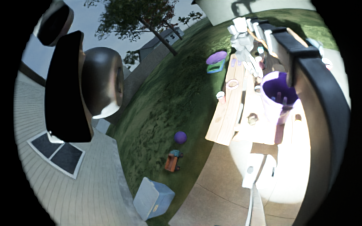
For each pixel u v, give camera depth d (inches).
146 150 86.15
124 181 76.33
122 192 57.11
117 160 112.27
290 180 12.81
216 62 80.26
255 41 26.54
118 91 2.05
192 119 70.00
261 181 19.42
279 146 24.40
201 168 44.40
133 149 104.82
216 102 63.57
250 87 20.08
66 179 20.02
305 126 6.79
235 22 8.80
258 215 2.85
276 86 11.83
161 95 137.99
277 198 12.43
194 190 38.38
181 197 39.26
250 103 18.22
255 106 16.99
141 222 32.86
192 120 69.43
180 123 75.54
